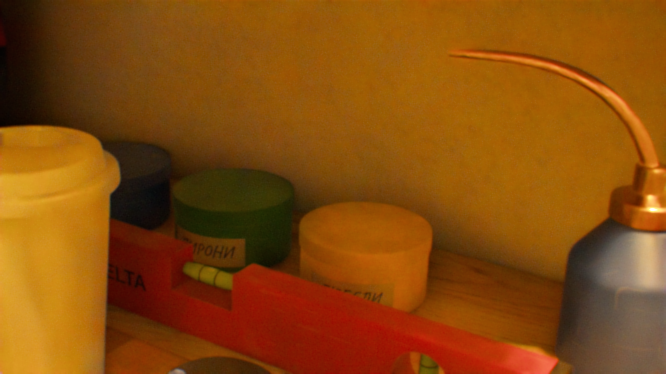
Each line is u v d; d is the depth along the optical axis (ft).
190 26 2.584
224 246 2.156
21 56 2.976
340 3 2.317
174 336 1.908
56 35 2.866
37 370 1.591
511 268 2.288
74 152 1.563
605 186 2.102
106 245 1.628
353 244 1.976
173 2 2.590
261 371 1.432
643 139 1.695
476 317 2.030
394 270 1.963
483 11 2.129
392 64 2.291
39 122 3.025
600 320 1.727
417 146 2.323
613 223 1.749
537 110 2.132
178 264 1.905
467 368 1.569
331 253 1.954
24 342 1.562
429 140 2.301
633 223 1.702
